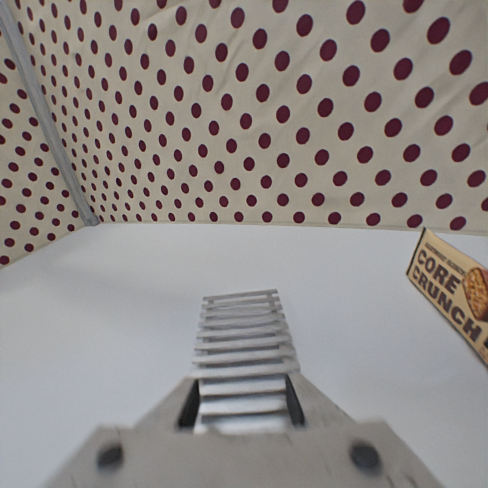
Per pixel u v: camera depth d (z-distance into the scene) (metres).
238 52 0.269
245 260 0.295
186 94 0.329
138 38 0.306
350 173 0.295
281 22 0.232
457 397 0.107
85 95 0.407
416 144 0.241
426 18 0.176
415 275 0.190
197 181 0.414
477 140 0.208
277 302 0.211
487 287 0.115
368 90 0.235
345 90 0.245
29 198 0.480
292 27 0.231
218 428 0.111
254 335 0.179
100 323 0.221
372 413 0.112
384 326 0.163
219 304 0.205
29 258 0.464
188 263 0.313
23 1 0.338
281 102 0.283
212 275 0.274
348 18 0.204
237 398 0.135
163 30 0.287
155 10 0.274
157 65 0.320
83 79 0.388
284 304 0.207
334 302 0.198
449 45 0.179
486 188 0.226
